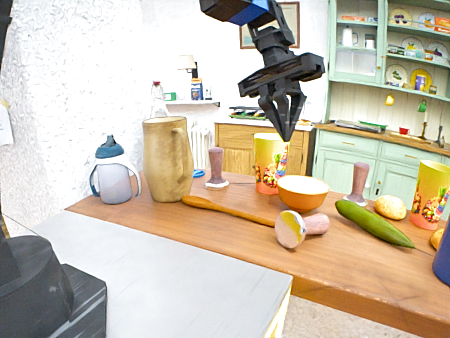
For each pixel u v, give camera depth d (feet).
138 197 2.195
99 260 1.367
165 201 2.049
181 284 1.175
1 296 0.750
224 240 1.577
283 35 1.125
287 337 1.748
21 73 1.582
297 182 1.929
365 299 1.149
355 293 1.168
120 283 1.209
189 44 8.878
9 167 2.279
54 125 1.878
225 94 9.294
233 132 8.477
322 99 7.626
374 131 6.108
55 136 1.916
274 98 1.220
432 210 1.464
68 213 1.879
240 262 1.269
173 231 1.702
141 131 2.650
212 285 1.155
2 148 2.196
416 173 5.915
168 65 9.768
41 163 1.957
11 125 1.945
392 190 6.539
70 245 1.512
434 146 5.380
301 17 6.526
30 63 1.548
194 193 2.175
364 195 7.080
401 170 6.132
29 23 1.410
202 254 1.343
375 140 6.178
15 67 1.583
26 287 0.801
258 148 1.928
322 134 6.933
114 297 1.138
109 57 2.047
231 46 8.195
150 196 2.191
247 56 8.127
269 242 1.530
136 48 2.237
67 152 2.050
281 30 1.111
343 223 1.660
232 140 8.651
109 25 1.916
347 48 5.794
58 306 0.918
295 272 1.310
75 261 1.377
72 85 1.877
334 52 5.981
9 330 0.795
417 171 5.875
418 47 5.090
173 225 1.764
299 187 1.936
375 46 5.815
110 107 2.247
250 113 8.424
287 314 1.658
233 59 8.426
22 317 0.808
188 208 1.955
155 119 1.990
